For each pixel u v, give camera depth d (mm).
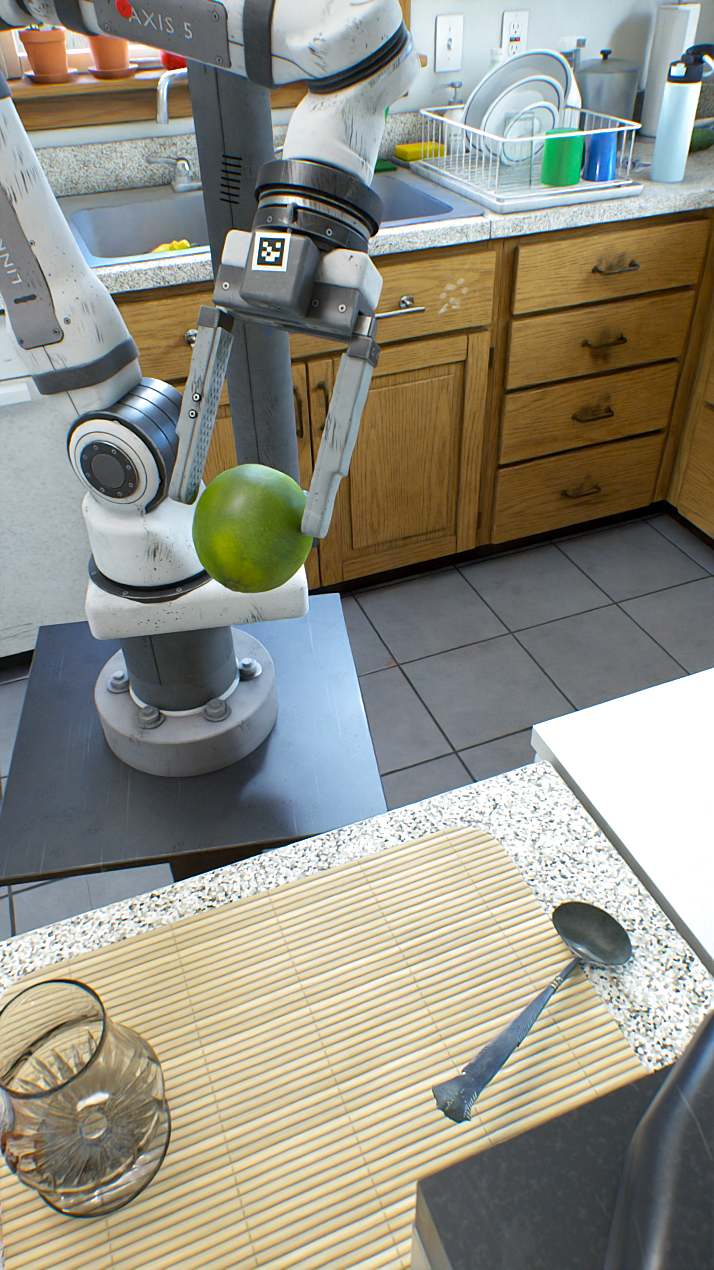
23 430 1679
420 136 2189
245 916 525
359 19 426
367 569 2169
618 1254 112
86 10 474
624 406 2167
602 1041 462
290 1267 387
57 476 1759
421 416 1966
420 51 2091
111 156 1965
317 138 444
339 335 484
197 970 499
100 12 471
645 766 616
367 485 2022
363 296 460
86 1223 403
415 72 458
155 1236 398
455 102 2090
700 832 570
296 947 508
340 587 2295
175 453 645
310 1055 460
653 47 2195
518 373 1991
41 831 744
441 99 2173
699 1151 117
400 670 2070
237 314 489
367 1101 441
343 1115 436
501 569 2379
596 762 620
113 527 664
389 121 2140
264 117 566
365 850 566
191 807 761
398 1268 386
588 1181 135
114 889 1616
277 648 925
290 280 435
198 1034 470
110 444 622
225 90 545
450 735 1899
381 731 1914
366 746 812
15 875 710
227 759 791
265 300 440
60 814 758
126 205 1899
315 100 458
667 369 2148
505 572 2367
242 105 552
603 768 615
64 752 815
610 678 2029
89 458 636
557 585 2316
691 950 507
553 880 545
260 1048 463
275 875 553
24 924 1564
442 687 2019
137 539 664
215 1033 470
